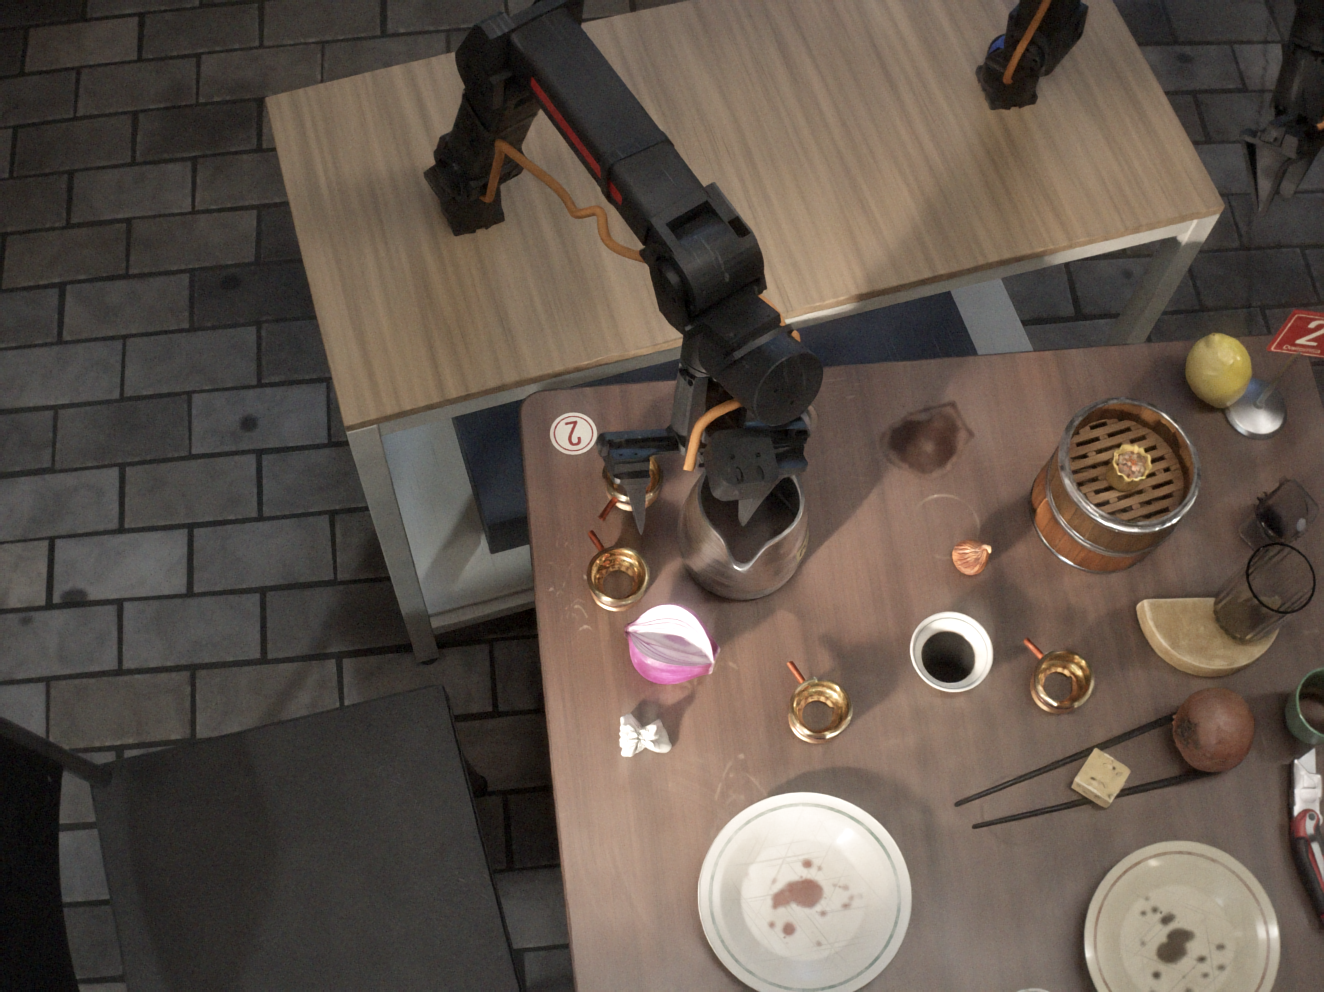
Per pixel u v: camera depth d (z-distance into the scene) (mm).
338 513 2324
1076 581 1517
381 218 1645
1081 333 2494
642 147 1189
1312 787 1432
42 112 2581
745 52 1749
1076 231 1677
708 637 1426
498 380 1578
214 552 2289
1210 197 1705
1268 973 1357
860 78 1743
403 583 1948
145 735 2177
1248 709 1407
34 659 2211
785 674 1469
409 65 1724
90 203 2512
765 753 1439
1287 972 1376
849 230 1663
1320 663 1494
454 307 1607
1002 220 1678
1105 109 1744
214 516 2311
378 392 1567
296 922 1631
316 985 1606
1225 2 2786
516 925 2102
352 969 1615
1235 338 1631
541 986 2072
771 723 1451
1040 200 1690
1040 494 1513
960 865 1406
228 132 2575
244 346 2422
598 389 1574
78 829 2123
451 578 2130
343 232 1637
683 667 1410
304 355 2418
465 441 2097
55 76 2611
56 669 2208
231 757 1696
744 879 1390
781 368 1178
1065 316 2507
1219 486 1563
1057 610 1505
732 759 1436
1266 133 1373
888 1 1789
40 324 2423
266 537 2302
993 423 1579
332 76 2625
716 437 1224
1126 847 1417
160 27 2658
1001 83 1700
